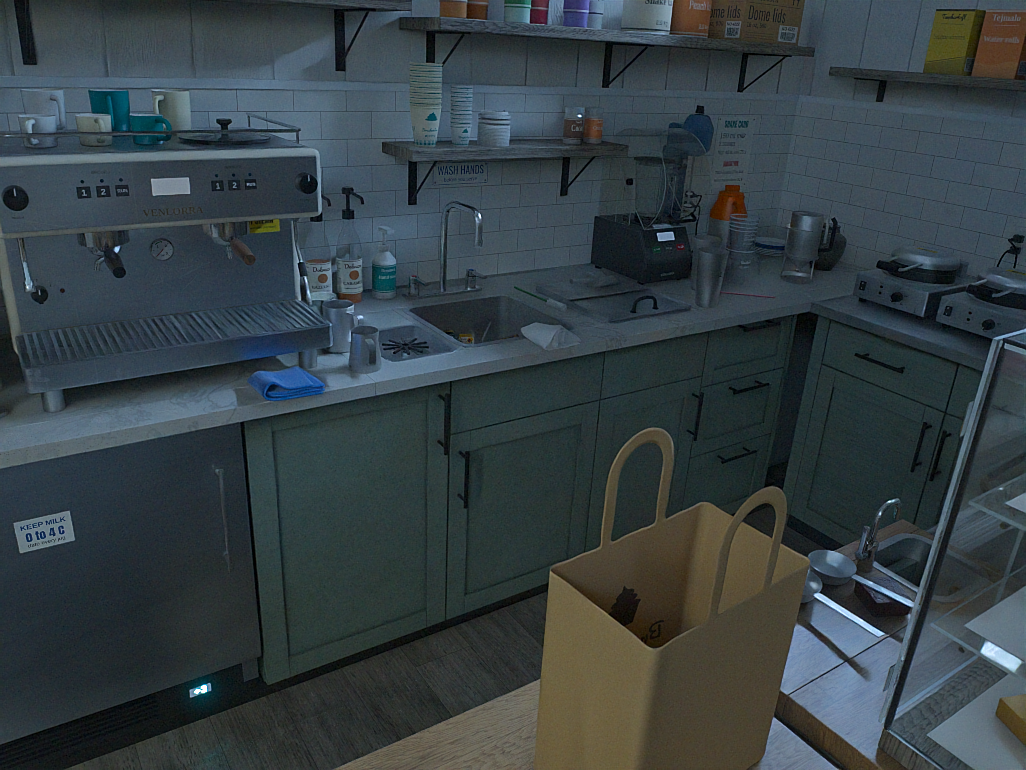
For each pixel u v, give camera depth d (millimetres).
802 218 2800
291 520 1927
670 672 694
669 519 860
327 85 2208
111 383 1762
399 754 871
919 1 2796
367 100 2292
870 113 3017
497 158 2363
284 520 1916
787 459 3594
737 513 671
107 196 1537
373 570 2119
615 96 2766
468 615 2475
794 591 793
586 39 2352
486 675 2270
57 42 1843
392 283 2429
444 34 2359
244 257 1653
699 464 2734
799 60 3214
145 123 1619
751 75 3097
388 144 2323
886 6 2898
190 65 2016
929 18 2778
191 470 1721
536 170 2693
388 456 2019
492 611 2529
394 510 2089
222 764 1938
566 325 2300
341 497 1983
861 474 2693
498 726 915
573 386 2278
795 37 2843
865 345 2589
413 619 2250
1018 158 2612
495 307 2538
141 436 1592
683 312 2477
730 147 3153
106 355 1603
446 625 2437
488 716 928
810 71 3207
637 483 2598
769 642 797
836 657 1065
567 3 2371
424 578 2230
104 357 1598
